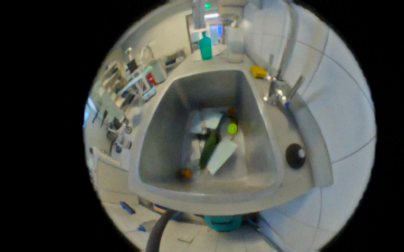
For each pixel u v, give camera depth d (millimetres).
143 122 230
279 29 134
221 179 391
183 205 129
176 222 536
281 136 202
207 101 540
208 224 464
